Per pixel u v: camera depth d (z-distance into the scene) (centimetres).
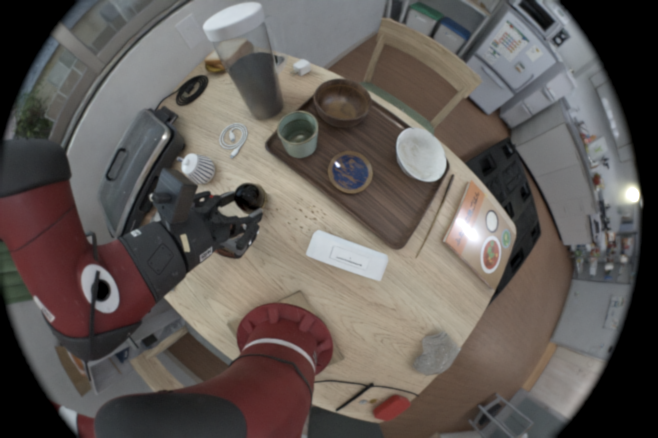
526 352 89.9
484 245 34.4
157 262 13.4
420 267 35.8
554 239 102.9
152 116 30.7
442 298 35.0
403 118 38.8
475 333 98.0
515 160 96.2
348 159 36.5
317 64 103.2
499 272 33.6
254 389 12.3
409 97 114.6
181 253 17.3
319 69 40.3
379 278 28.6
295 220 36.8
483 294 34.8
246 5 13.8
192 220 19.0
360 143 37.6
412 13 81.8
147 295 11.7
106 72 16.1
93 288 5.9
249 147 38.2
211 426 6.0
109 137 29.3
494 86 80.6
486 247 34.3
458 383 92.9
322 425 64.9
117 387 32.3
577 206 56.4
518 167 96.1
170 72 35.6
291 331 29.4
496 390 86.5
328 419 69.7
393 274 35.7
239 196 28.1
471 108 115.0
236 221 25.6
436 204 36.9
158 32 20.5
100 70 14.1
